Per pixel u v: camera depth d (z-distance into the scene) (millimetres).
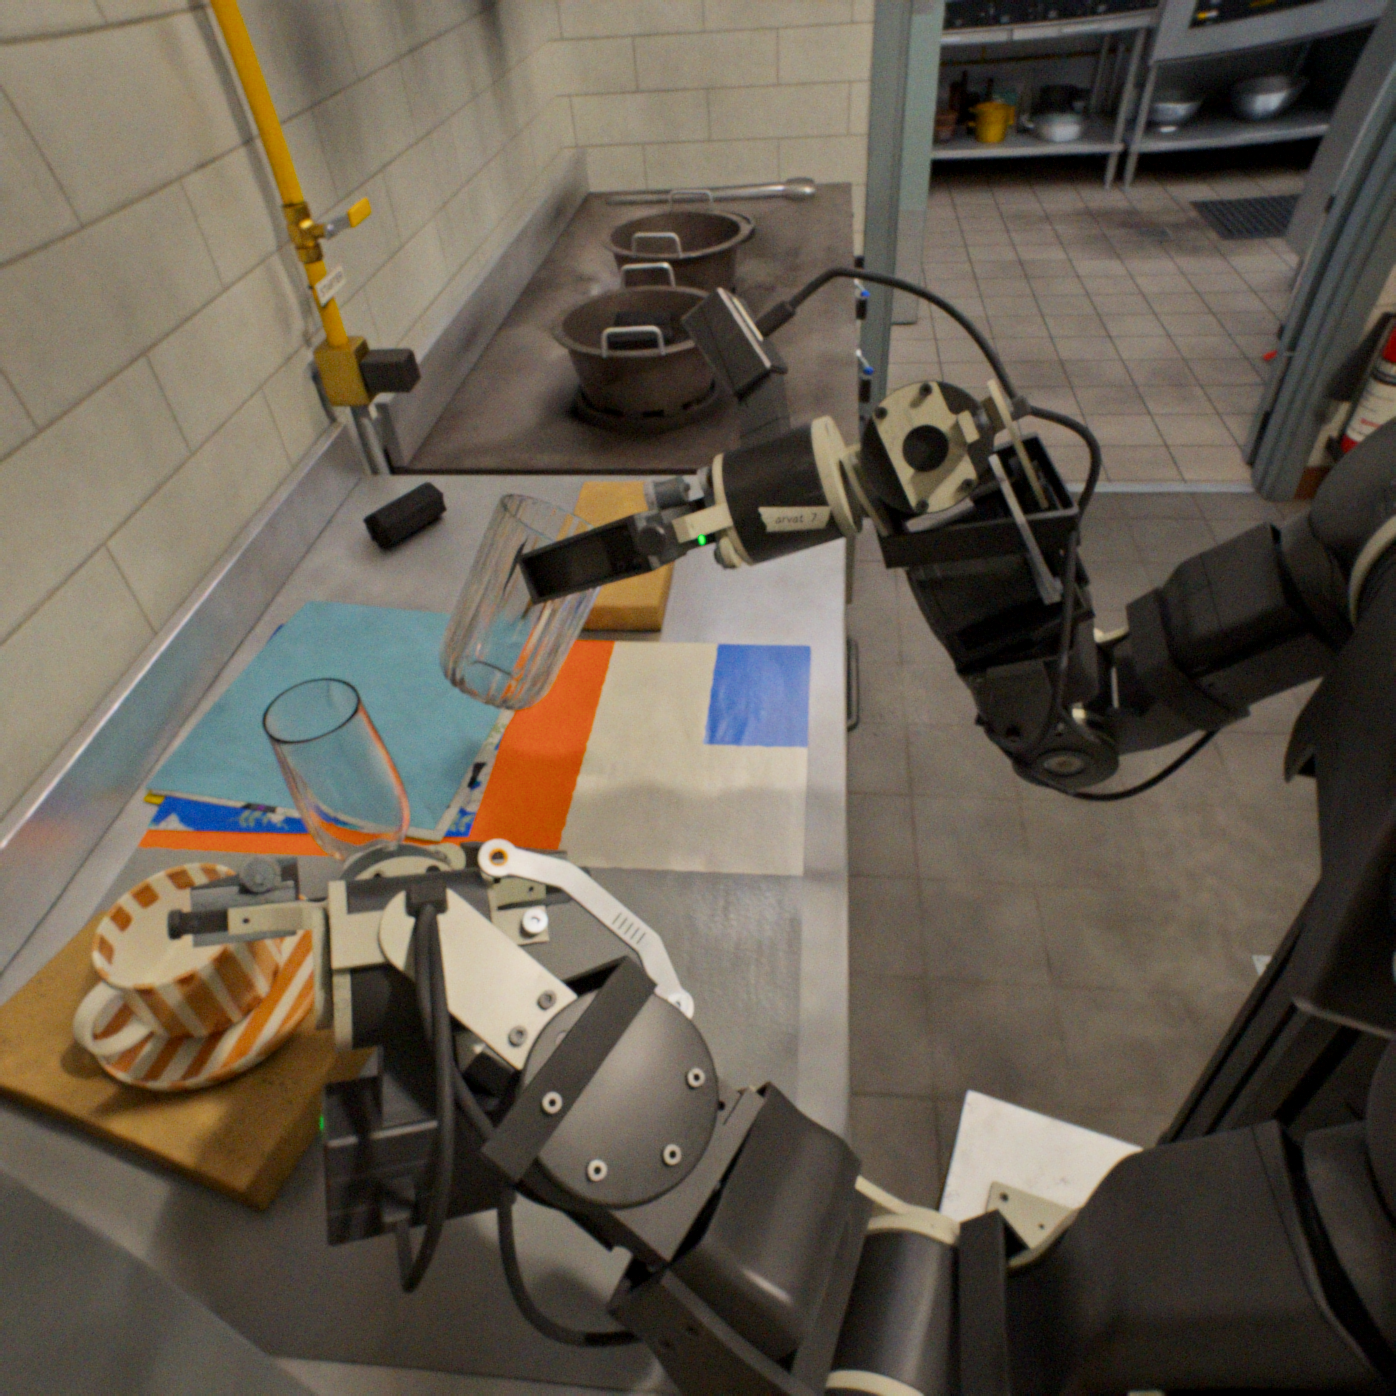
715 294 424
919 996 1545
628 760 785
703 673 860
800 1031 602
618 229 1576
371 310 1265
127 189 825
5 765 712
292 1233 531
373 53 1254
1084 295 3664
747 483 438
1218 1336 235
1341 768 344
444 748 803
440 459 1258
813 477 427
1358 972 311
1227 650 472
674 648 889
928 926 1640
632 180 2180
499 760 794
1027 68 4903
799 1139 329
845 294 1601
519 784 773
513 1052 297
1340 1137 248
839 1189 321
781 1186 312
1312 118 4464
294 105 1073
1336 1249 228
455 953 304
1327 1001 320
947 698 2056
